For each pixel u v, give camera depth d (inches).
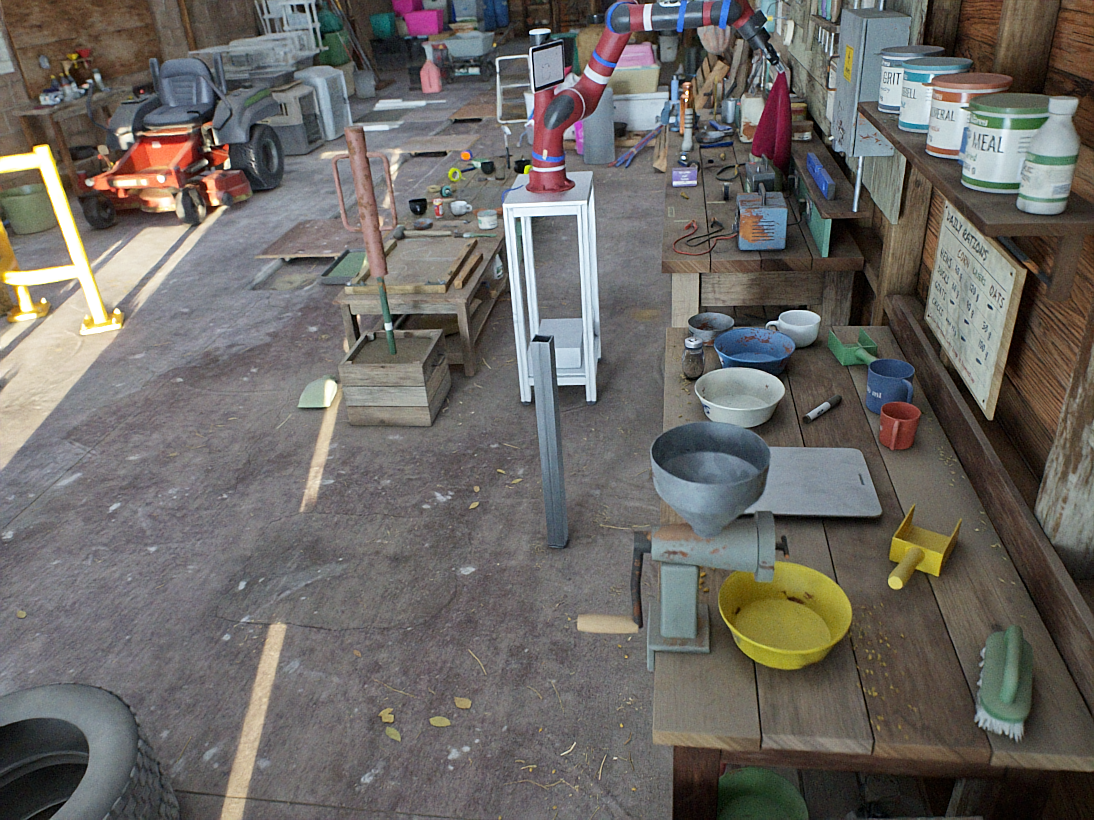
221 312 199.20
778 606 52.62
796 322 86.53
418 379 139.64
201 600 108.43
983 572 54.12
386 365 139.32
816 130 153.27
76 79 337.86
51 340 191.69
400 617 103.04
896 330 84.69
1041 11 57.78
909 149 59.50
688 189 133.84
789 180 123.48
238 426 148.97
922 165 56.10
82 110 318.67
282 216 271.26
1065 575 48.31
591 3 702.81
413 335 151.61
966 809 64.77
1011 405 66.01
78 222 285.04
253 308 199.94
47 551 120.13
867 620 51.20
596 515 118.38
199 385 164.91
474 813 78.85
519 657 95.88
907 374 72.23
